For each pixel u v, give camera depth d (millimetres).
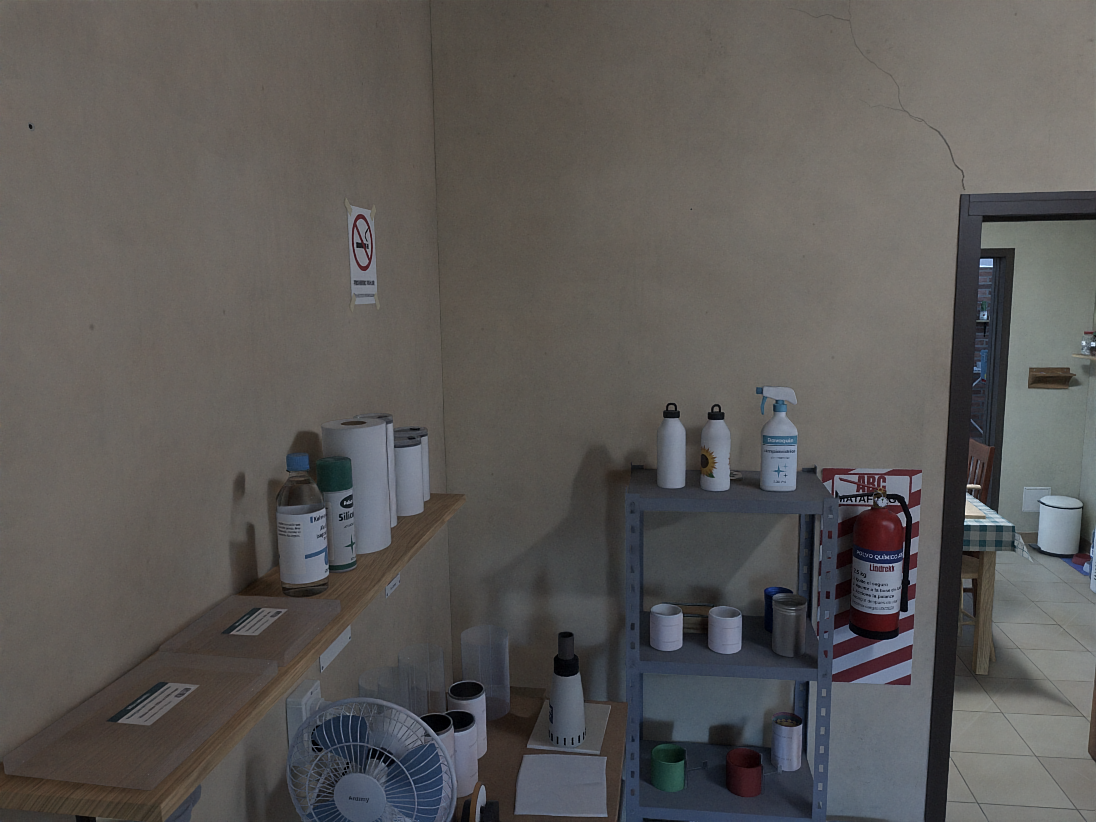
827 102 2083
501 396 2316
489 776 1674
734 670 2001
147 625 1012
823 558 1928
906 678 2264
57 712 861
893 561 2076
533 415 2311
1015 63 2008
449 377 2329
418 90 2092
